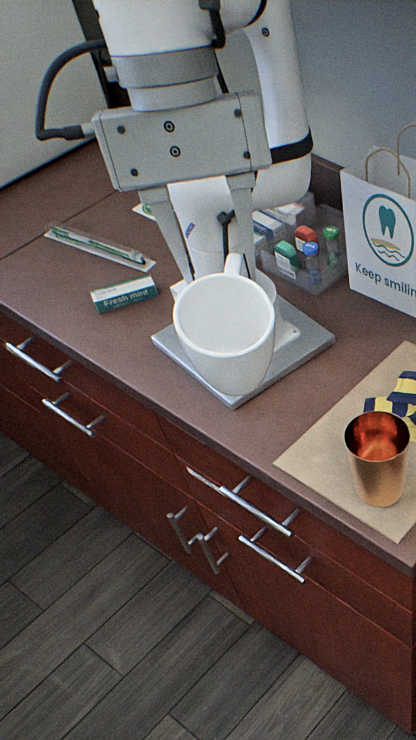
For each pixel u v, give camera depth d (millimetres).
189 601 1818
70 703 1668
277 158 811
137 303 1111
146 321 1089
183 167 574
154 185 587
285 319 1070
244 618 1792
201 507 1289
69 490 2008
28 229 1214
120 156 557
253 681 1701
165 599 1820
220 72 733
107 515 1962
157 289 1130
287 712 1660
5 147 1236
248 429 970
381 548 870
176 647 1748
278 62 746
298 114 789
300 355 1028
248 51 1122
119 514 1795
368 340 1069
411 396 973
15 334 1238
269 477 931
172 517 1312
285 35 733
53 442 1672
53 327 1080
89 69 1285
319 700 1677
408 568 861
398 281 1058
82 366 1135
